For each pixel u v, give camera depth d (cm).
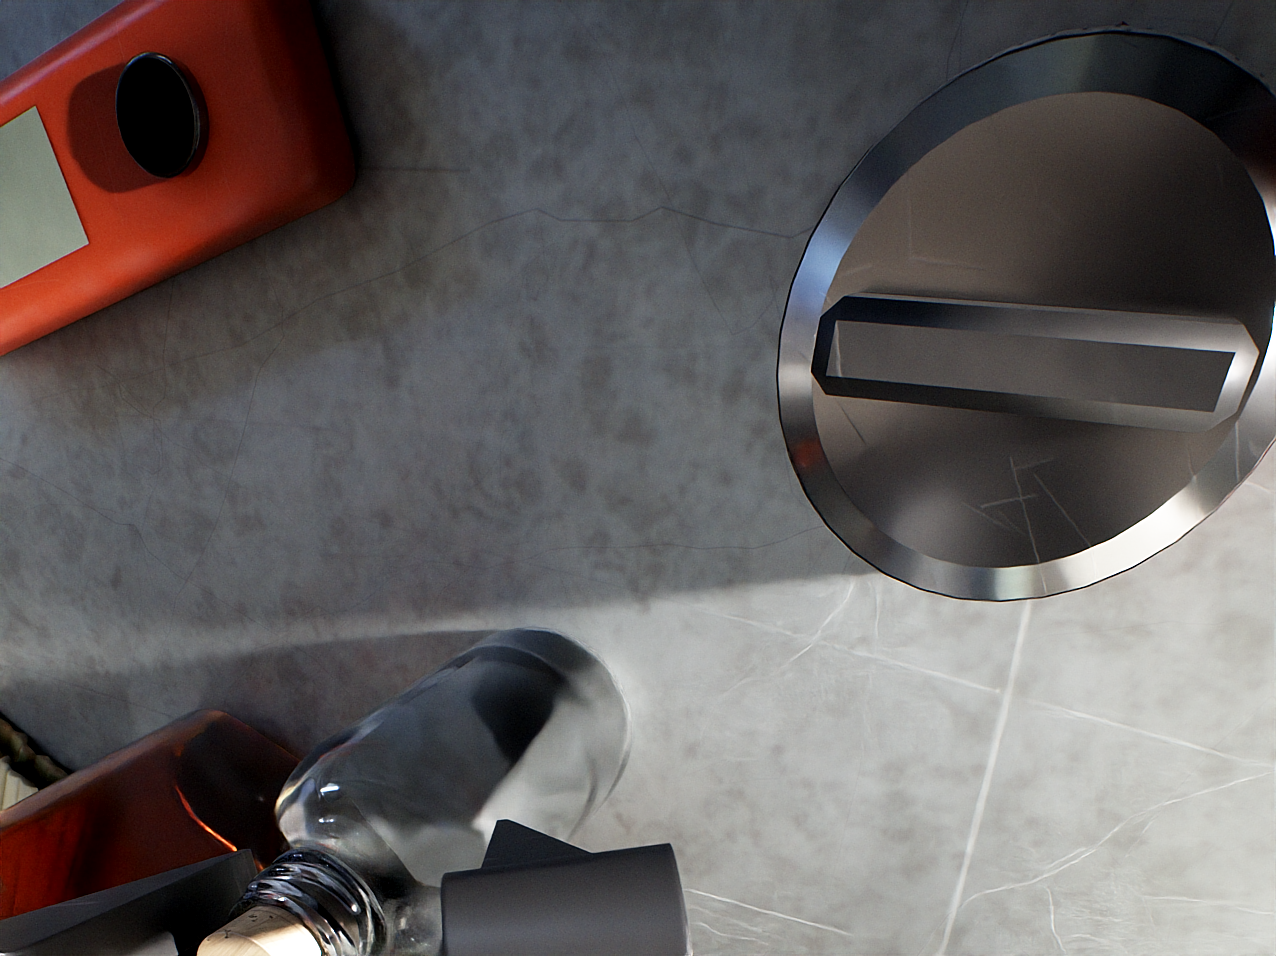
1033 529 13.5
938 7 14.2
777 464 17.8
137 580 24.4
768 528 18.4
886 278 12.8
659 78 15.8
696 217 16.5
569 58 16.2
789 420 14.3
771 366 17.1
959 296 12.6
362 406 20.2
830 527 15.0
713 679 20.1
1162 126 11.2
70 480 23.8
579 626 20.7
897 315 12.0
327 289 19.4
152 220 18.3
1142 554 13.5
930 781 19.4
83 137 18.0
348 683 23.5
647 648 20.3
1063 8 13.8
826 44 14.9
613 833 22.7
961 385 12.0
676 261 16.9
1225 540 15.9
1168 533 13.2
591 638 20.7
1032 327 11.6
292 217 18.3
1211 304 11.8
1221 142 11.1
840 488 14.2
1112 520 13.1
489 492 20.1
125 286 19.6
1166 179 11.4
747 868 21.8
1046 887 19.6
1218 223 11.4
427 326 19.0
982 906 20.2
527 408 19.0
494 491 20.0
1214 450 12.4
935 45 14.4
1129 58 11.2
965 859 19.9
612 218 17.0
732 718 20.4
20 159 18.6
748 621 19.3
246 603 23.5
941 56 14.5
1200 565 16.2
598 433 18.7
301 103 16.7
